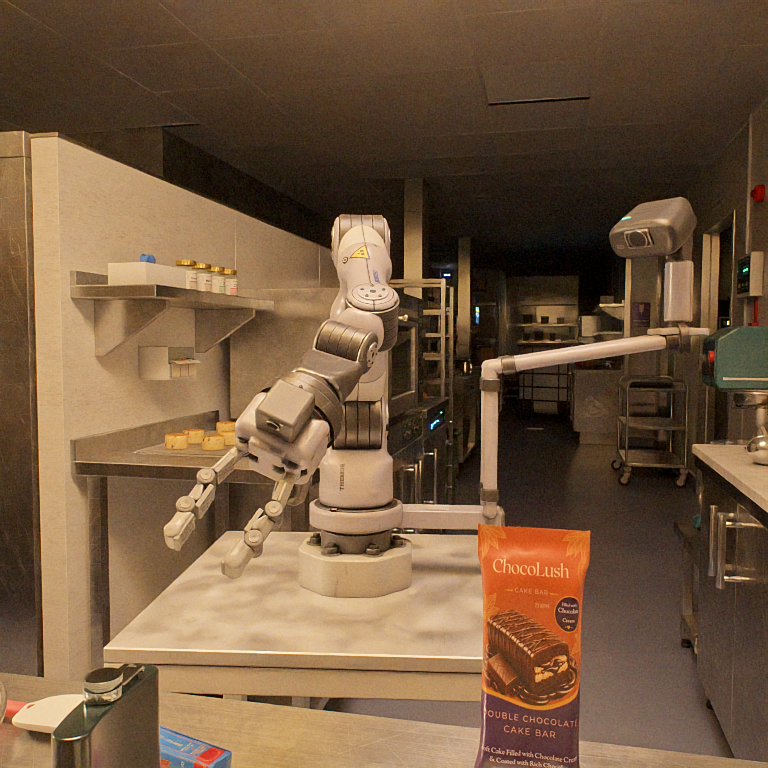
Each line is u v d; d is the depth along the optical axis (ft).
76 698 2.155
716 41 11.293
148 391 8.038
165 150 16.078
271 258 11.455
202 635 2.568
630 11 10.275
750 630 5.918
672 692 8.627
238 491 9.686
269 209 21.953
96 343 7.073
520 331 51.784
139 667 1.538
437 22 10.649
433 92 13.633
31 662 6.861
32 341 6.722
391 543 3.142
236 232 10.186
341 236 2.677
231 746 1.987
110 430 7.359
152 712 1.546
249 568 3.328
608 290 37.741
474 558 3.491
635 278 28.481
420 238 20.772
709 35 11.072
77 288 6.687
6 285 6.697
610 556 14.106
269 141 16.995
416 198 20.735
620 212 26.153
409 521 3.190
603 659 9.520
